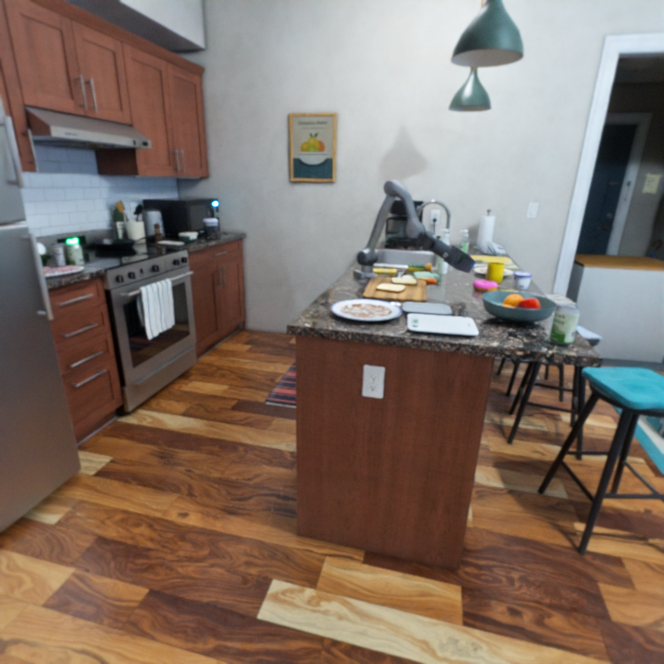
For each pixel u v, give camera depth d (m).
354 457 1.529
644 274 3.325
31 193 2.426
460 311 1.601
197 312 3.180
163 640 1.322
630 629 1.391
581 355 1.211
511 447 2.340
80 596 1.454
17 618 1.377
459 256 1.889
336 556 1.634
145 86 2.795
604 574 1.586
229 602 1.446
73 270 2.045
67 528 1.733
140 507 1.851
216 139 3.525
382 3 2.934
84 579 1.515
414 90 3.060
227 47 3.270
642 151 4.703
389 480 1.525
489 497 1.962
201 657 1.278
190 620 1.384
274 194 3.558
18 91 1.976
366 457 1.517
